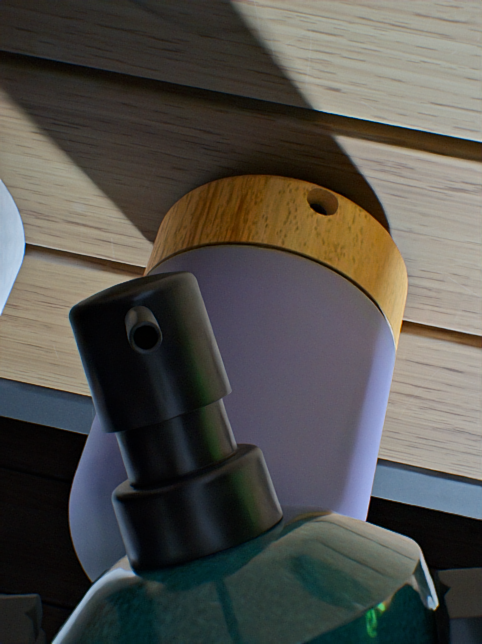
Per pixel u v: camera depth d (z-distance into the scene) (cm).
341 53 41.9
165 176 47.7
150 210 49.2
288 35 41.8
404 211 46.5
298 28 41.6
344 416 41.3
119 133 46.5
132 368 26.1
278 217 44.2
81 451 183.0
